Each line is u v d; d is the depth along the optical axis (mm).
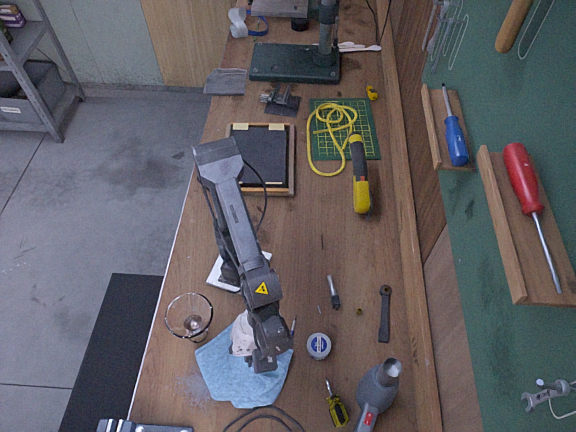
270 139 1394
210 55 2570
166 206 2365
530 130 534
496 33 649
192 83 2748
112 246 2214
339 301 1074
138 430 903
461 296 732
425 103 784
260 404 943
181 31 2453
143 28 2454
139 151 2604
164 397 963
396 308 1089
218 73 1630
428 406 859
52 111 2632
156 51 2572
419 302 970
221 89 1572
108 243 2225
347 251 1185
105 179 2475
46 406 1768
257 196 1296
